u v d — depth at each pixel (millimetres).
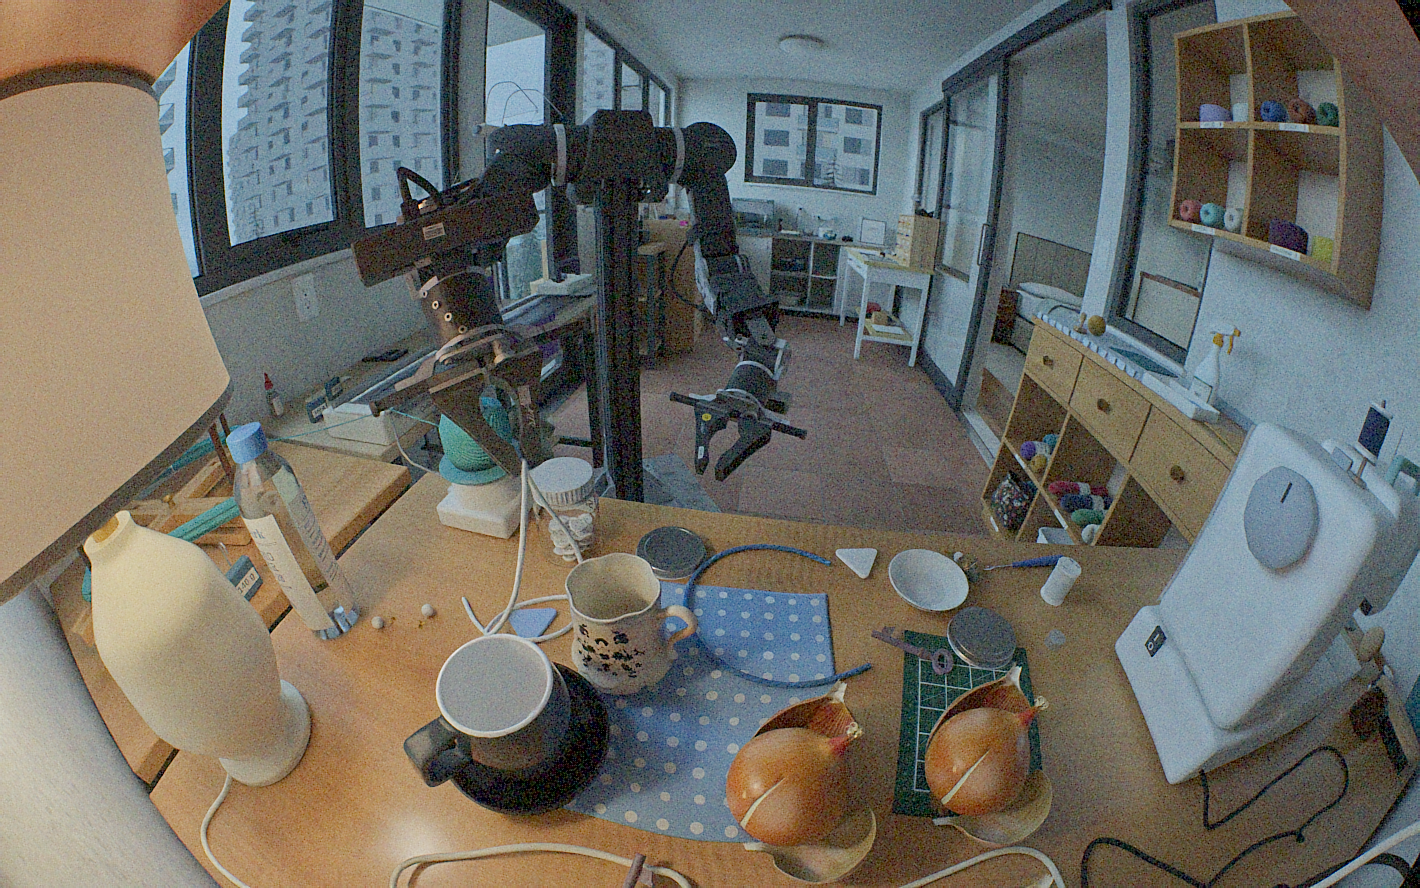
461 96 1262
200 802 157
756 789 214
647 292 2802
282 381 845
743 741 305
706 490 1891
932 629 392
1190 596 236
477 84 1283
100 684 178
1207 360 660
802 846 229
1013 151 1923
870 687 343
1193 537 580
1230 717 150
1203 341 760
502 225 266
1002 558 472
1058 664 333
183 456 471
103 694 172
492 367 316
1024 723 221
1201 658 203
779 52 2902
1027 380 1431
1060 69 1778
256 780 193
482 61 1258
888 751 289
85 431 73
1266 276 485
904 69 2797
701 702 335
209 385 156
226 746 164
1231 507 204
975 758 213
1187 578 244
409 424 729
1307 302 362
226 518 378
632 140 619
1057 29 1102
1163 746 208
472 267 307
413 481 1408
